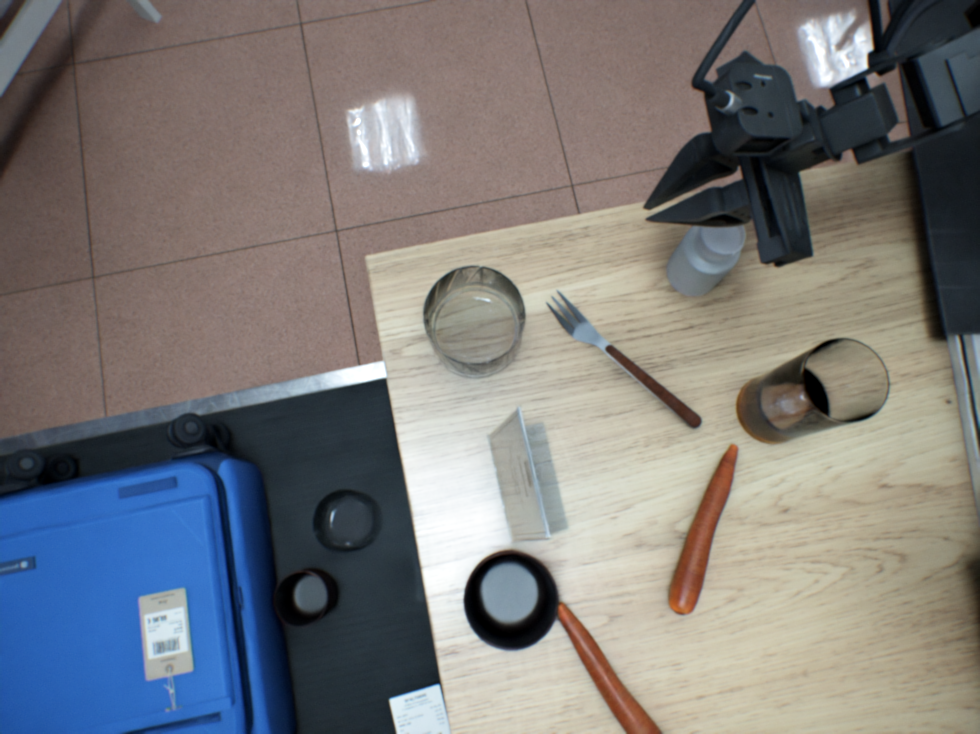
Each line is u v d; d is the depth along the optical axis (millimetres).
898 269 753
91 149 1793
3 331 1691
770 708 661
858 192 772
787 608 680
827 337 737
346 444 1183
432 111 1816
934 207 718
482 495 703
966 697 663
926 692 664
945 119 425
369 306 1704
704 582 685
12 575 948
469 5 1883
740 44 1858
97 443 1185
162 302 1706
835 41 1860
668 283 750
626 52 1852
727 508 700
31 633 932
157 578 947
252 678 972
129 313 1700
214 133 1802
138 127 1806
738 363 732
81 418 1646
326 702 1099
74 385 1663
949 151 732
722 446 713
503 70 1841
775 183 482
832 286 749
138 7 1831
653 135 1801
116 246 1737
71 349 1681
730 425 718
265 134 1802
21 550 956
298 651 1115
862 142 461
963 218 716
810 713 660
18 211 1757
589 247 759
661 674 667
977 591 683
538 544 693
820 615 679
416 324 740
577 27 1868
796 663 669
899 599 682
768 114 416
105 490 982
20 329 1692
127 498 980
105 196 1765
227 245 1738
